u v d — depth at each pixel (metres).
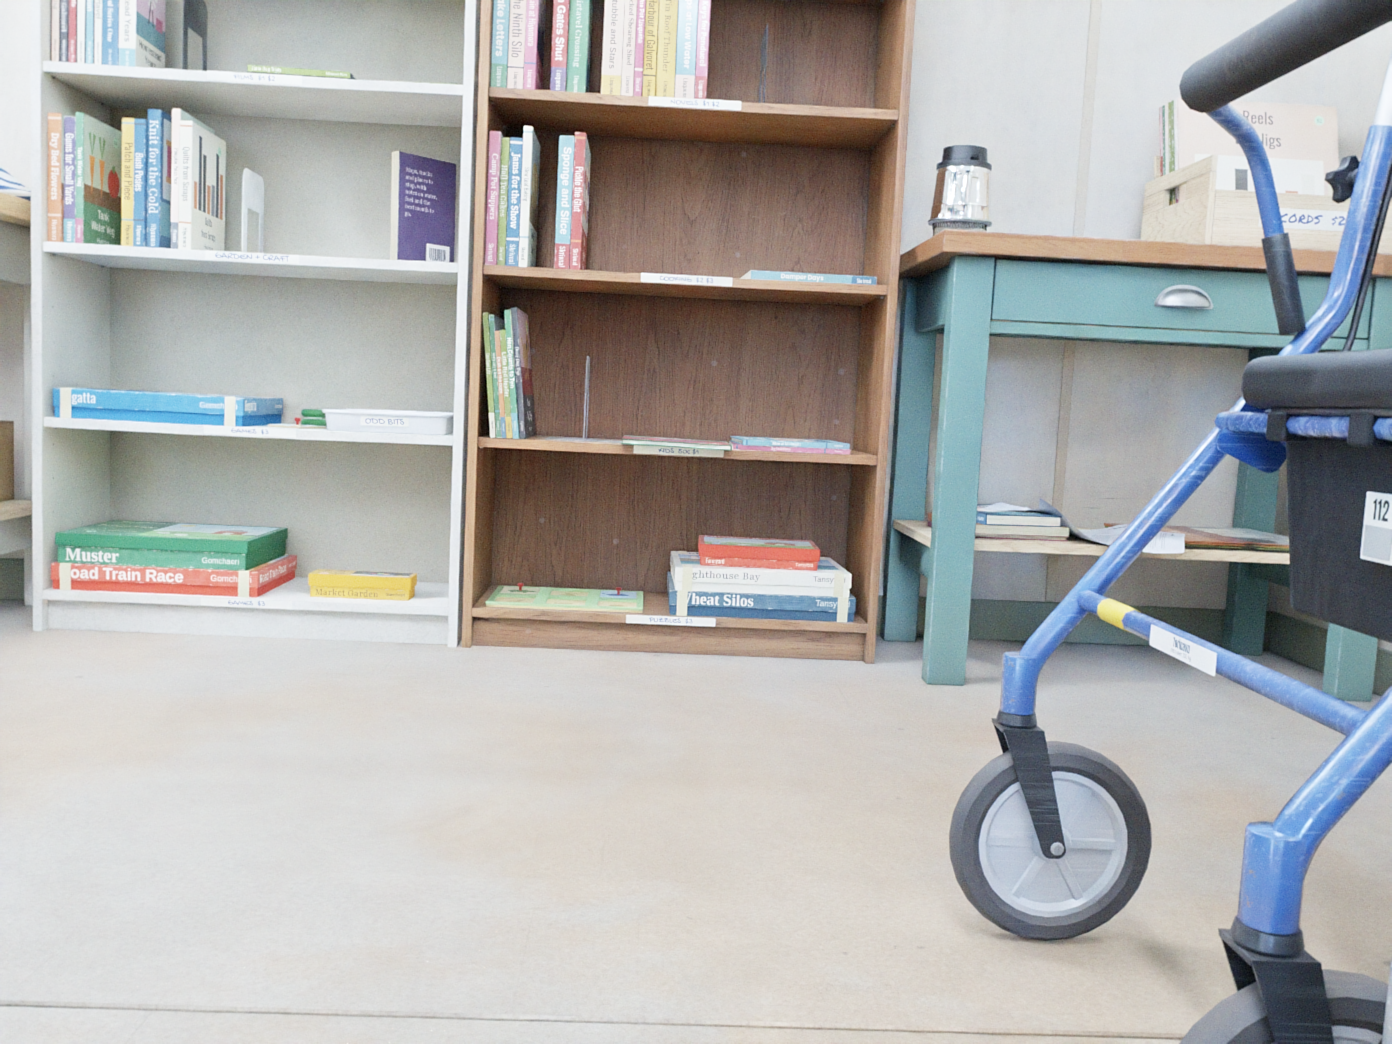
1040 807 1.131
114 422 2.294
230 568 2.333
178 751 1.616
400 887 1.212
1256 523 2.626
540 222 2.563
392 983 1.016
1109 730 1.958
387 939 1.097
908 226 2.599
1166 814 1.552
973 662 2.443
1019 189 2.599
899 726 1.921
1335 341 2.193
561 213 2.307
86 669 2.037
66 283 2.355
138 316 2.553
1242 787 1.683
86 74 2.239
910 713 2.007
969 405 2.175
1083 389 2.646
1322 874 1.368
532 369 2.592
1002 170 2.594
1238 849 1.436
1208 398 2.657
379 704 1.903
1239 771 1.761
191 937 1.082
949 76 2.571
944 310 2.312
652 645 2.385
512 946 1.095
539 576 2.636
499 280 2.414
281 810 1.413
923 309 2.491
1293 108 2.425
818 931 1.157
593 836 1.377
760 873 1.292
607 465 2.617
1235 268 2.156
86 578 2.325
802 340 2.605
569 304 2.581
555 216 2.562
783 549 2.397
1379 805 1.632
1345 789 0.662
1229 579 2.673
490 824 1.400
